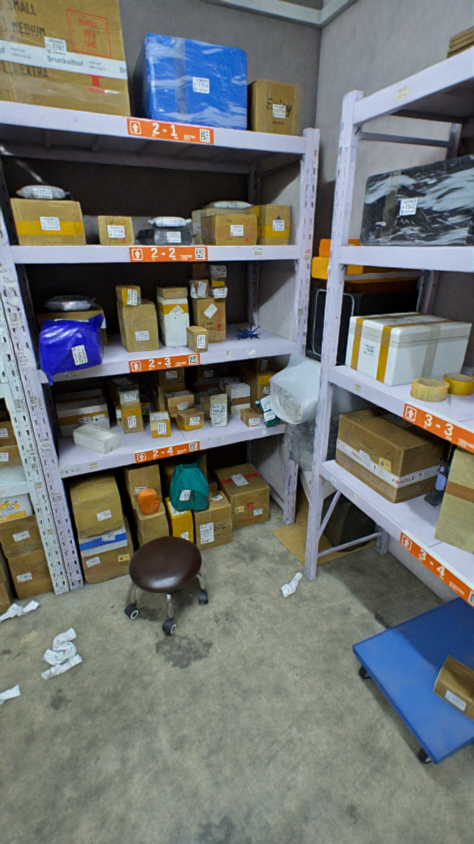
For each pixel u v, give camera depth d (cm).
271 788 131.0
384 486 153.4
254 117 164.9
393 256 122.0
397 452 144.3
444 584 195.1
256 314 250.0
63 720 149.3
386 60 177.7
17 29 125.4
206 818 124.6
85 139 171.8
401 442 146.8
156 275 222.4
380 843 119.9
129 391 199.8
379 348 141.8
